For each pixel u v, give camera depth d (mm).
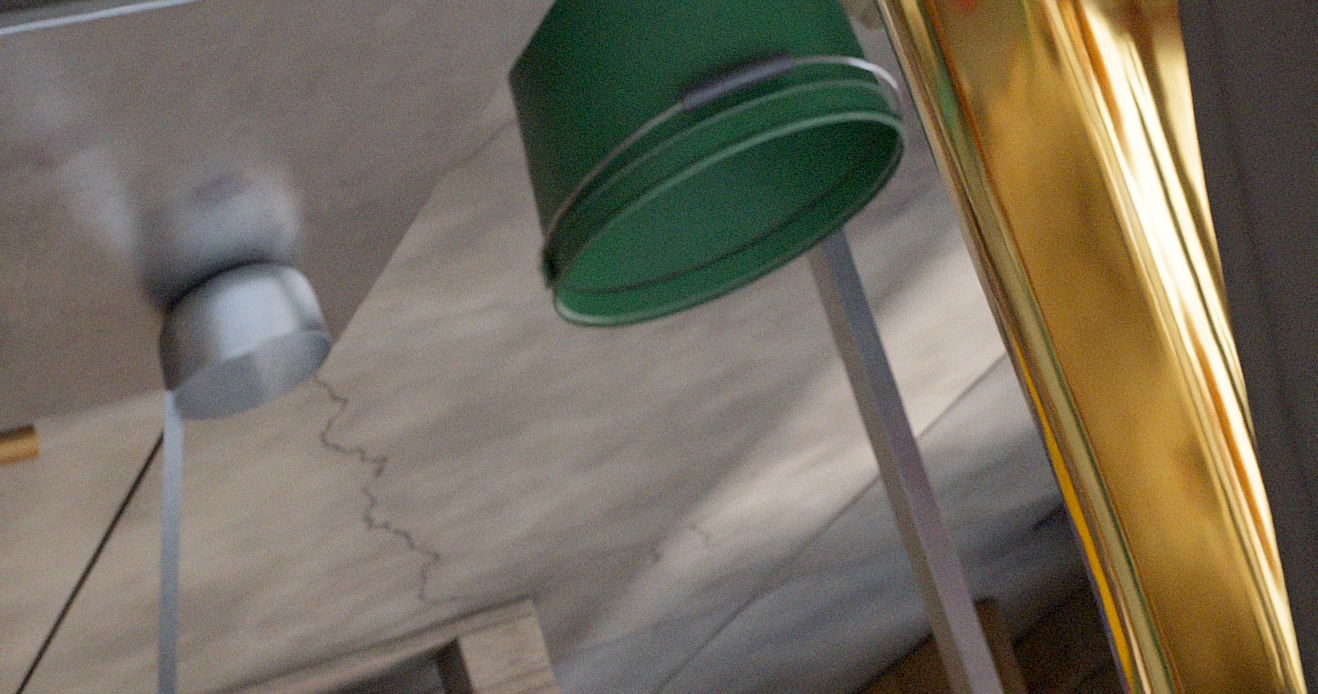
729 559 4782
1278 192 56
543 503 4013
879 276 3747
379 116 2059
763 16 2249
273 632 4005
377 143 2098
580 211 2255
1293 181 56
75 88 1826
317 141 2051
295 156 2058
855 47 2310
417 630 4327
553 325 3370
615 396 3717
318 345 2250
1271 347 55
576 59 2267
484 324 3266
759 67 2202
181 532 3456
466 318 3224
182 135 1950
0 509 3128
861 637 5876
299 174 2088
